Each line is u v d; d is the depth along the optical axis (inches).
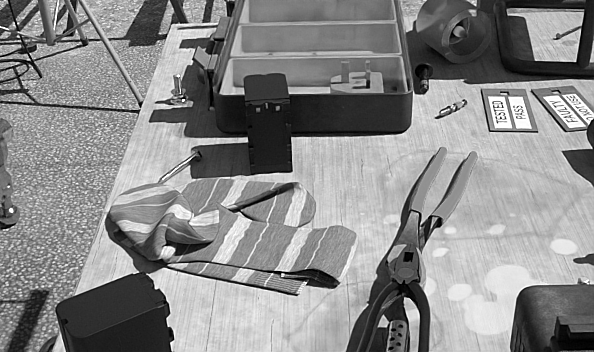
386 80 33.75
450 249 24.94
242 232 25.70
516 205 26.75
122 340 18.96
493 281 23.59
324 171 29.01
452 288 23.41
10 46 121.30
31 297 72.58
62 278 74.65
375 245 25.26
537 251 24.67
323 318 22.58
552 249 24.72
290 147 28.48
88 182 88.36
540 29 38.88
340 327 22.25
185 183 28.73
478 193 27.43
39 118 101.45
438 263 24.39
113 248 25.71
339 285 23.74
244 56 33.79
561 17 40.02
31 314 70.66
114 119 100.38
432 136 30.77
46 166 91.59
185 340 22.08
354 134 31.15
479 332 21.86
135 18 128.73
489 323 22.14
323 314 22.72
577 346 17.40
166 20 127.45
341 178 28.58
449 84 34.38
